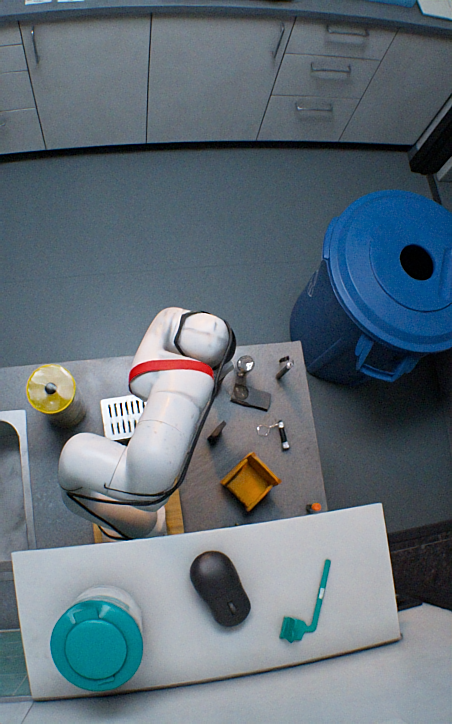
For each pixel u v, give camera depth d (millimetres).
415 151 2650
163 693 668
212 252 2403
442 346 1674
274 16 1730
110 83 1955
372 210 1724
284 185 2555
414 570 2197
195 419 758
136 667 545
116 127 2228
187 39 1792
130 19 1655
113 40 1738
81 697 665
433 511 2276
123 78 1941
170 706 617
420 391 2405
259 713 566
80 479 759
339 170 2633
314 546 758
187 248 2388
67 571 695
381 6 1769
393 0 1759
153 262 2346
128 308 2276
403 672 621
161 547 724
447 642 699
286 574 742
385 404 2360
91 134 2244
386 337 1647
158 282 2327
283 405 1324
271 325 2363
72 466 754
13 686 699
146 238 2369
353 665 684
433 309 1660
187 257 2378
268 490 1188
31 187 2341
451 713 472
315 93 2180
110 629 542
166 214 2414
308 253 2482
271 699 605
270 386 1330
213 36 1795
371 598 752
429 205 1772
